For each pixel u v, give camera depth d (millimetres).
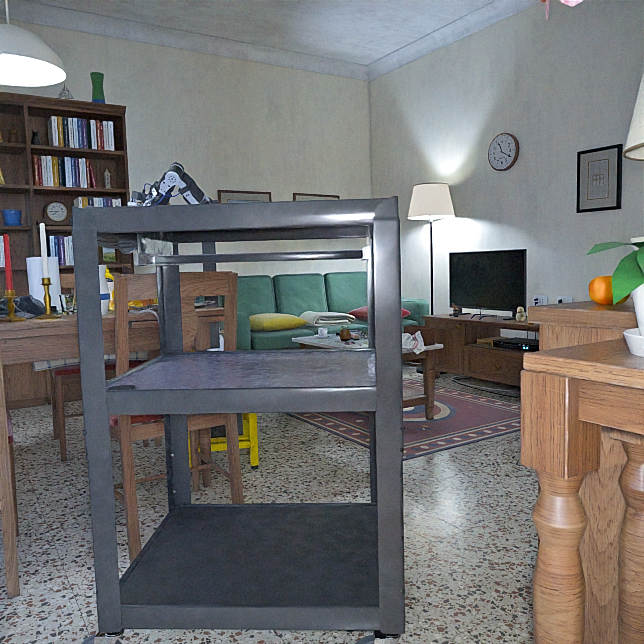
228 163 5052
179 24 4557
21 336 2037
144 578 1412
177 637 1497
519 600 1616
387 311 1192
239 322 4218
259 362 1603
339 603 1286
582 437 662
